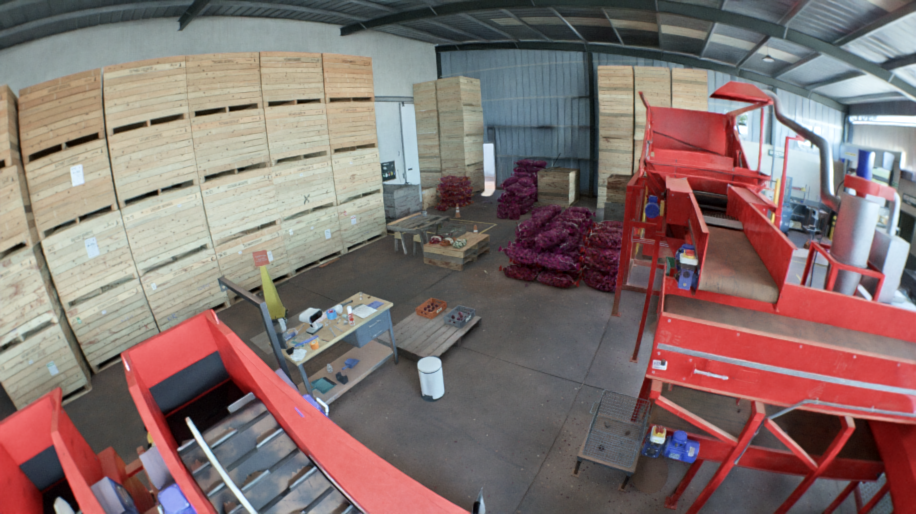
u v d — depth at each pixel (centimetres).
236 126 548.9
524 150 1424.9
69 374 292.8
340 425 334.4
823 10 245.2
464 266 729.6
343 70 725.5
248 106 591.5
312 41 932.7
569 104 1243.0
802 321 168.0
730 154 607.1
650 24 720.4
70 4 230.3
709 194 373.8
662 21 667.0
